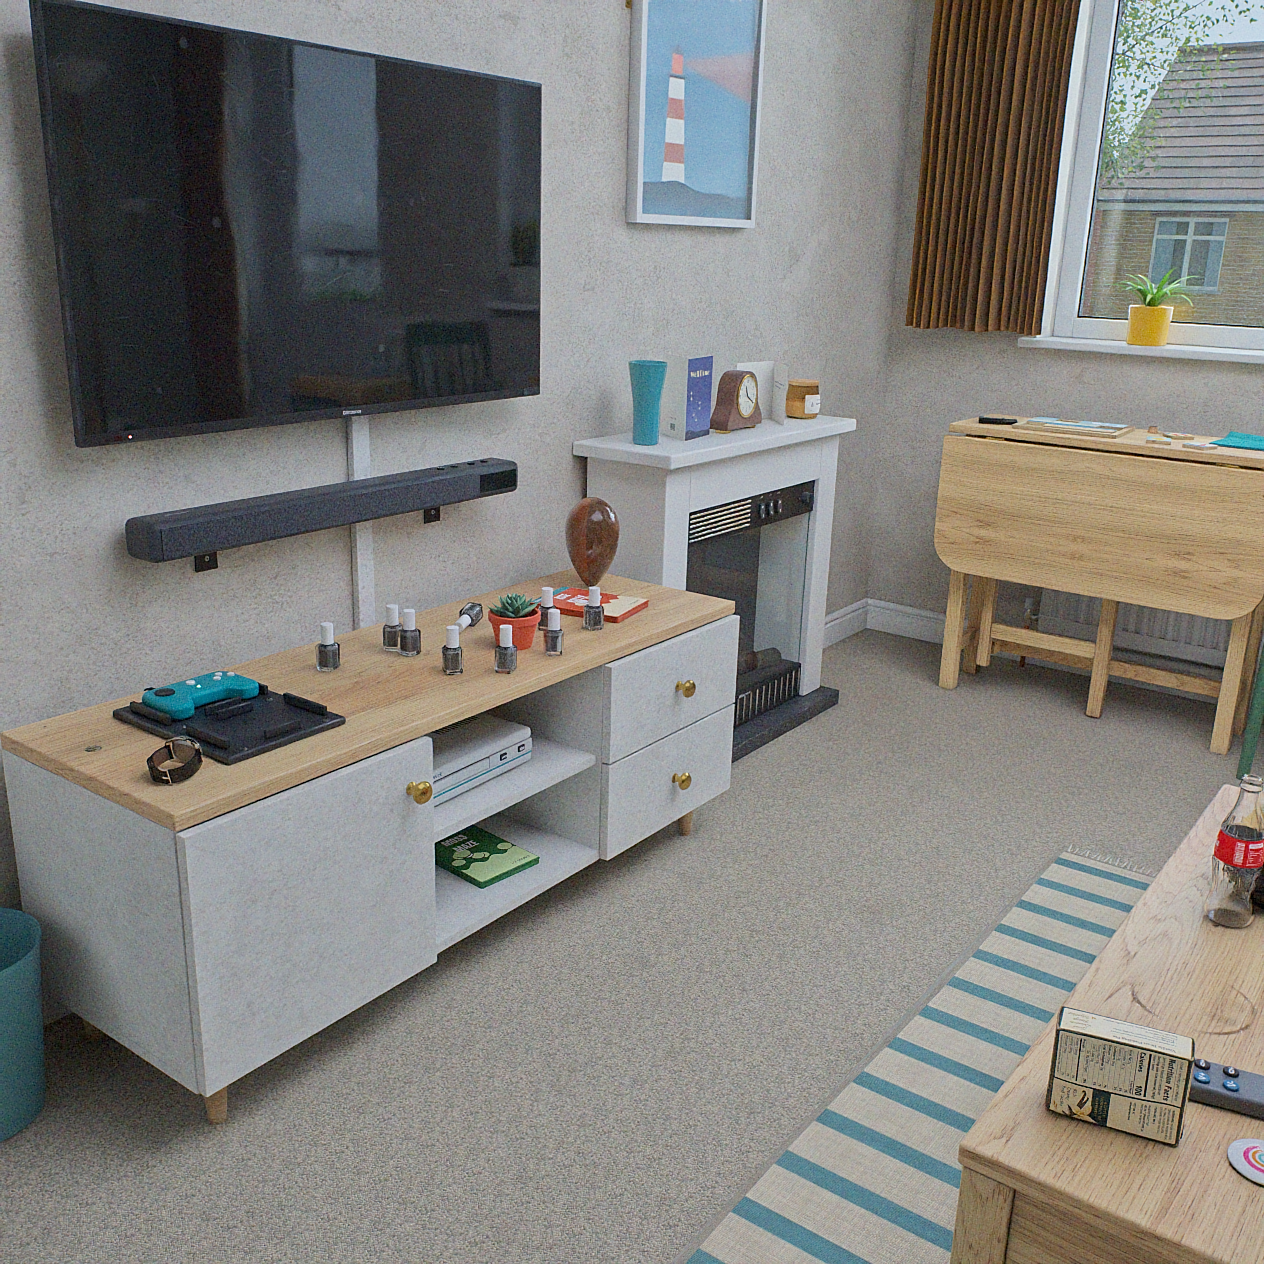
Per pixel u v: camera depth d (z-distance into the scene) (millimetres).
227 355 1867
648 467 2610
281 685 1938
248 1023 1644
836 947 2198
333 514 2066
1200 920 1430
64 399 1757
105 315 1701
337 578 2228
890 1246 1539
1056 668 3710
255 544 2070
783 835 2610
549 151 2444
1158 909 1452
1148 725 3286
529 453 2577
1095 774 2965
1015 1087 1134
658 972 2106
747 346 3166
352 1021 1950
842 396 3634
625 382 2789
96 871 1648
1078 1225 1022
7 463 1711
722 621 2431
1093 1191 1011
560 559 2730
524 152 2282
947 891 2402
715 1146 1704
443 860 2184
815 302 3398
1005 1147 1058
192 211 1774
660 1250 1525
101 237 1675
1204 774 2985
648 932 2228
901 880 2439
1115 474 3038
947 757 3039
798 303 3326
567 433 2662
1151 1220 982
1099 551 3103
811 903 2343
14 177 1642
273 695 1861
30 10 1556
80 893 1690
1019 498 3193
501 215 2268
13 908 1852
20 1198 1576
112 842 1605
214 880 1551
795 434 2926
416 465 2327
